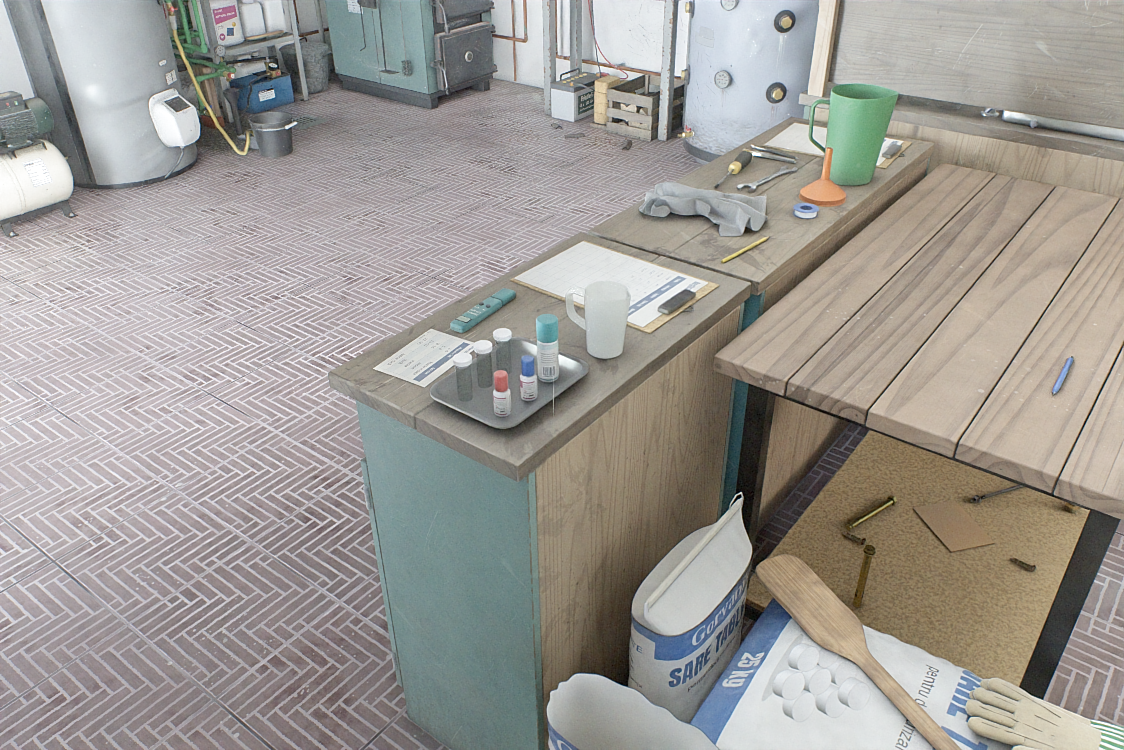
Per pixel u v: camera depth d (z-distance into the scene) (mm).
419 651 1726
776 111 4320
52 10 4019
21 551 2338
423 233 3988
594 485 1439
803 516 2102
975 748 1304
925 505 2123
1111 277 1811
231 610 2158
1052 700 1919
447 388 1380
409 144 4999
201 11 5095
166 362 3106
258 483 2554
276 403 2889
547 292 1653
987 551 1999
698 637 1483
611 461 1459
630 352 1480
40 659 2045
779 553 2001
